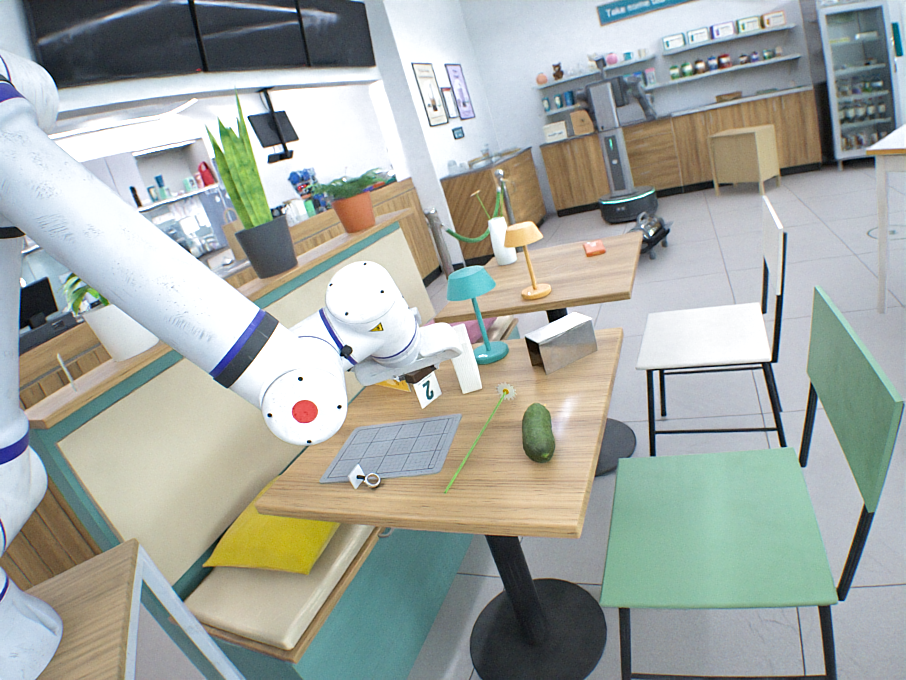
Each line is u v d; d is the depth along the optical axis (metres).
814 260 2.927
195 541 1.162
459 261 5.052
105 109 2.231
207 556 1.227
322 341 0.688
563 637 1.231
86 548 1.890
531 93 5.983
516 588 1.154
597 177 5.760
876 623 0.986
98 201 0.476
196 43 2.559
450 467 0.832
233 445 1.320
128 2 2.132
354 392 1.800
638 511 0.995
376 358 0.813
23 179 0.430
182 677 1.393
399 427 0.996
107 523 1.004
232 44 2.803
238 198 1.480
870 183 4.055
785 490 0.917
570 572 1.443
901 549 1.126
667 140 5.322
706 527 0.903
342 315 0.687
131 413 1.084
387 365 0.841
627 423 2.032
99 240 0.471
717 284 3.024
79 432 0.969
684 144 5.279
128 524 1.023
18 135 0.430
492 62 5.965
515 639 1.265
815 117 4.689
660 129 5.297
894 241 2.826
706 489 0.990
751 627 1.107
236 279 2.845
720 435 1.791
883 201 1.956
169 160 5.752
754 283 2.883
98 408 1.028
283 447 1.472
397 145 5.879
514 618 1.327
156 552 1.066
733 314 1.640
